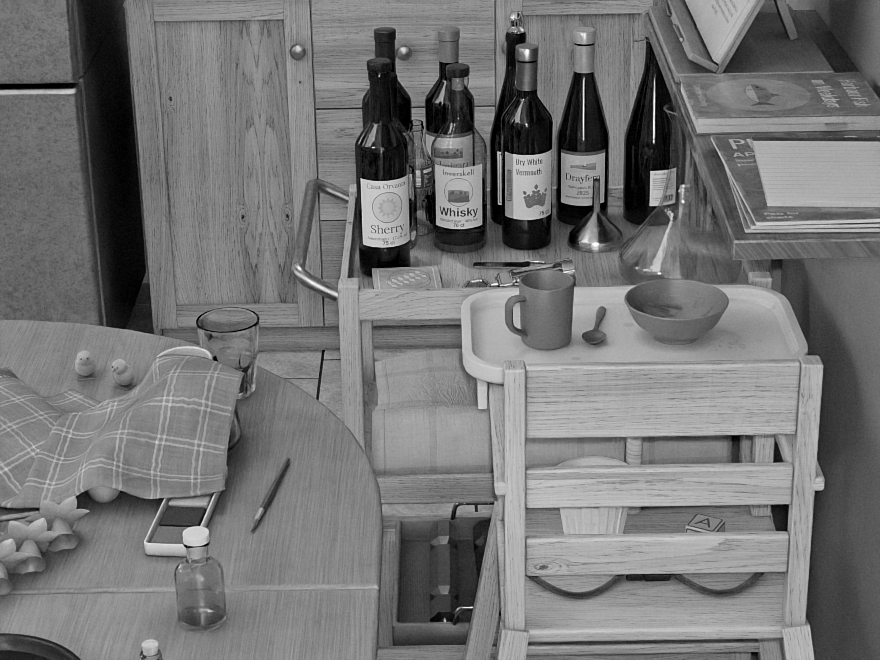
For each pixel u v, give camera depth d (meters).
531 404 2.183
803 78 2.393
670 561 2.265
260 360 4.350
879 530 2.425
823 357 2.768
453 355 3.064
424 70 4.099
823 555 2.791
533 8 4.046
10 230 4.007
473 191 2.851
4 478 2.238
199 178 4.205
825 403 2.759
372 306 2.691
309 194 2.960
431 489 2.807
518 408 2.179
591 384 2.173
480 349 2.531
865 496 2.503
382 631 3.016
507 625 2.294
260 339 4.385
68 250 4.025
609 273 2.807
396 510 3.713
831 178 2.061
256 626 1.984
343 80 4.108
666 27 2.658
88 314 4.083
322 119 4.143
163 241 4.255
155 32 4.073
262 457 2.324
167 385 2.280
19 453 2.263
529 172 2.841
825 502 2.770
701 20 2.586
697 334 2.506
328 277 4.289
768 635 2.299
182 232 4.255
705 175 2.157
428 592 3.105
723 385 2.174
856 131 2.223
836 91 2.341
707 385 2.174
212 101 4.135
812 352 2.851
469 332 2.538
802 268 2.920
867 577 2.499
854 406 2.562
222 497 2.235
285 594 2.040
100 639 1.967
